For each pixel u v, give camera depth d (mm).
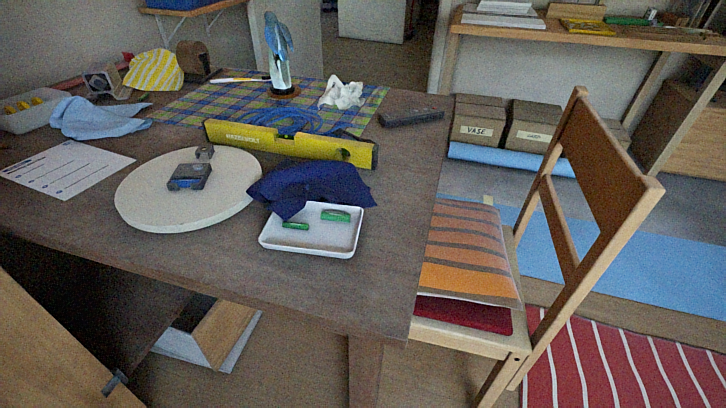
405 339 401
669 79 2048
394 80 3245
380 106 928
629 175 482
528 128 2067
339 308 432
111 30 1188
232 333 1109
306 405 1015
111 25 1185
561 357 1136
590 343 1175
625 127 2231
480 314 738
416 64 3643
